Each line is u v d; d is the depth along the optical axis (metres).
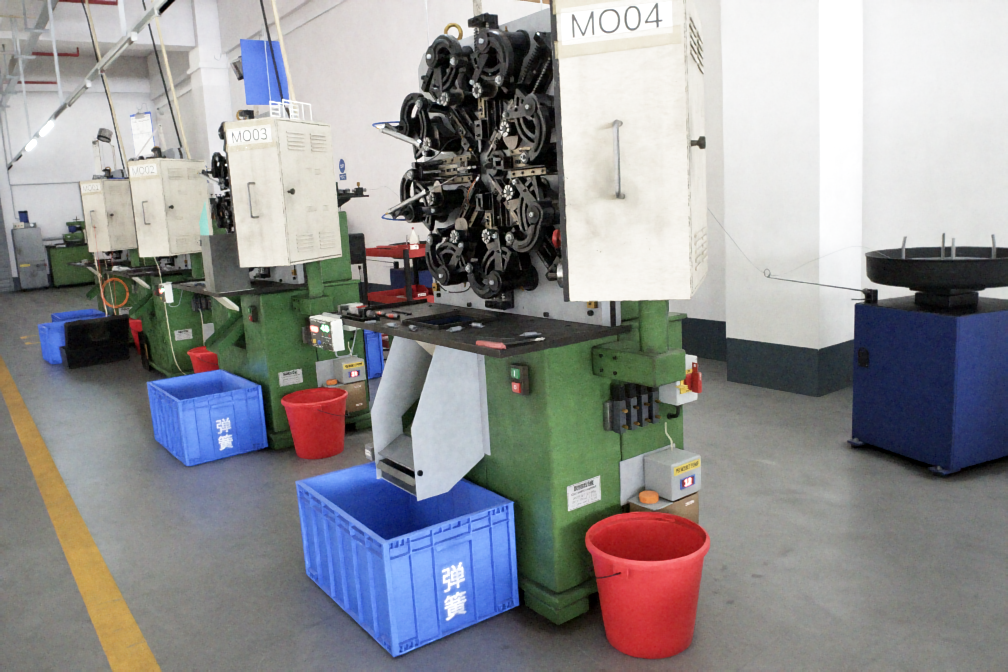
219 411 3.666
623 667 1.875
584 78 1.518
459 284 2.623
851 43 3.999
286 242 3.220
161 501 3.173
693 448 3.448
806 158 3.983
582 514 2.113
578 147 1.547
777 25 3.997
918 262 2.898
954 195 3.806
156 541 2.775
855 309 3.270
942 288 2.873
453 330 2.106
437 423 2.173
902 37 3.890
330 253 3.541
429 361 2.421
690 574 1.860
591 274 1.585
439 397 2.168
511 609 2.180
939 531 2.475
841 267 4.145
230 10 11.469
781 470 3.112
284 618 2.197
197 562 2.587
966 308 2.968
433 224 2.518
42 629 2.190
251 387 3.736
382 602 2.001
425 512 2.542
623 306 2.166
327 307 3.651
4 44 11.002
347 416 3.680
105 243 6.565
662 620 1.866
